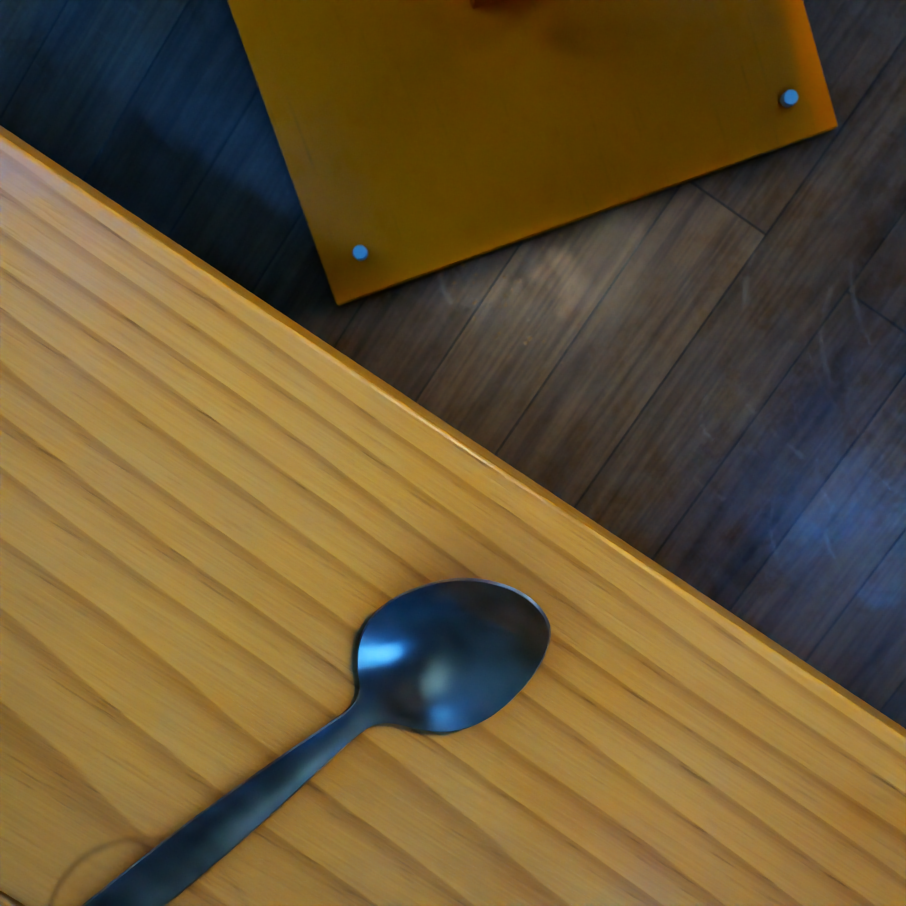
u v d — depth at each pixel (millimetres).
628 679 210
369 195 908
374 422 202
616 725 211
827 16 892
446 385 948
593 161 900
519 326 938
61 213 197
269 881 218
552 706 211
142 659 211
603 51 886
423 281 933
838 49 896
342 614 208
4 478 205
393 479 204
